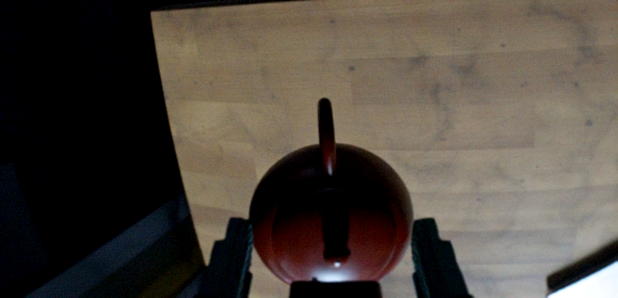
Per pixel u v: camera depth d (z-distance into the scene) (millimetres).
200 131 489
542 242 379
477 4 378
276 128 456
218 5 461
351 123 428
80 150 1755
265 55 449
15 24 1816
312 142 445
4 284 1632
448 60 392
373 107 419
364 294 143
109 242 1134
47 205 1953
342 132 433
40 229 1954
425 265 200
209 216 505
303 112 443
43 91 1795
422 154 409
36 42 1767
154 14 490
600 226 358
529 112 373
